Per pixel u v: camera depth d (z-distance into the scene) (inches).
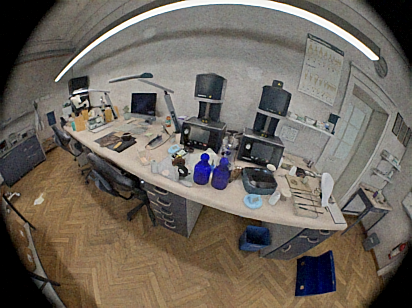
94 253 27.23
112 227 41.54
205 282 31.48
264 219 23.62
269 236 40.62
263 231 45.51
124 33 40.85
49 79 40.76
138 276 27.63
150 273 30.32
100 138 40.76
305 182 32.50
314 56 28.15
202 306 22.63
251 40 34.16
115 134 44.19
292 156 50.77
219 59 41.98
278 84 29.91
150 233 45.68
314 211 22.32
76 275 14.19
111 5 25.33
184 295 25.69
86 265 20.76
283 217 22.79
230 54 39.71
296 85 37.73
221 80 33.10
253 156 38.90
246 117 51.51
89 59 54.76
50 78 41.51
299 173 38.02
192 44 40.71
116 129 50.12
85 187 54.01
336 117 32.39
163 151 39.60
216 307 22.58
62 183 47.33
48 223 21.99
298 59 31.96
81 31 35.45
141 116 57.01
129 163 31.39
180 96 55.19
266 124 38.41
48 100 49.98
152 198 35.84
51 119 60.30
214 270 36.29
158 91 56.76
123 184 28.59
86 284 14.00
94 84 66.74
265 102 31.97
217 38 37.10
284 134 49.23
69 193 44.72
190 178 30.41
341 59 22.75
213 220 58.01
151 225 49.30
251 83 43.66
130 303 16.85
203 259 40.11
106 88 65.23
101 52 49.91
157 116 64.66
